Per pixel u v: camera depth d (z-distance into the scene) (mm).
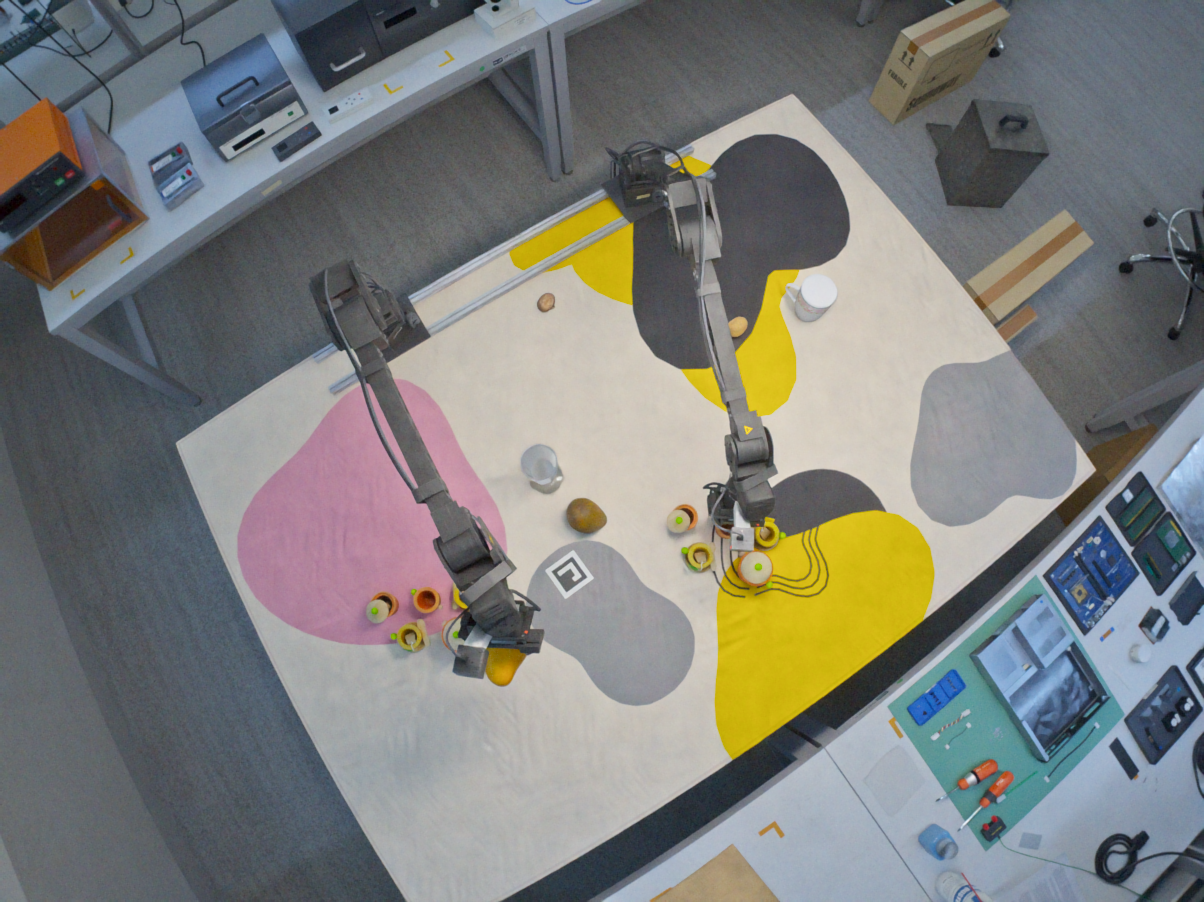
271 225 2695
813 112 2799
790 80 2850
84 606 2278
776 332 1542
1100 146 2770
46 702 1847
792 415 1489
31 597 2062
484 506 1447
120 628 2256
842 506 1433
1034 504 1423
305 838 2062
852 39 2925
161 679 2207
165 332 2576
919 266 1585
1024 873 1275
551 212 2674
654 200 1579
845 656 1349
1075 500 2178
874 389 1502
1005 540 1403
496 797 1288
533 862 1251
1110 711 1364
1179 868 1285
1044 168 2727
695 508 1439
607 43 2920
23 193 1437
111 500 2389
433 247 2643
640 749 1310
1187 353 2478
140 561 2325
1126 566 1449
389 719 1331
